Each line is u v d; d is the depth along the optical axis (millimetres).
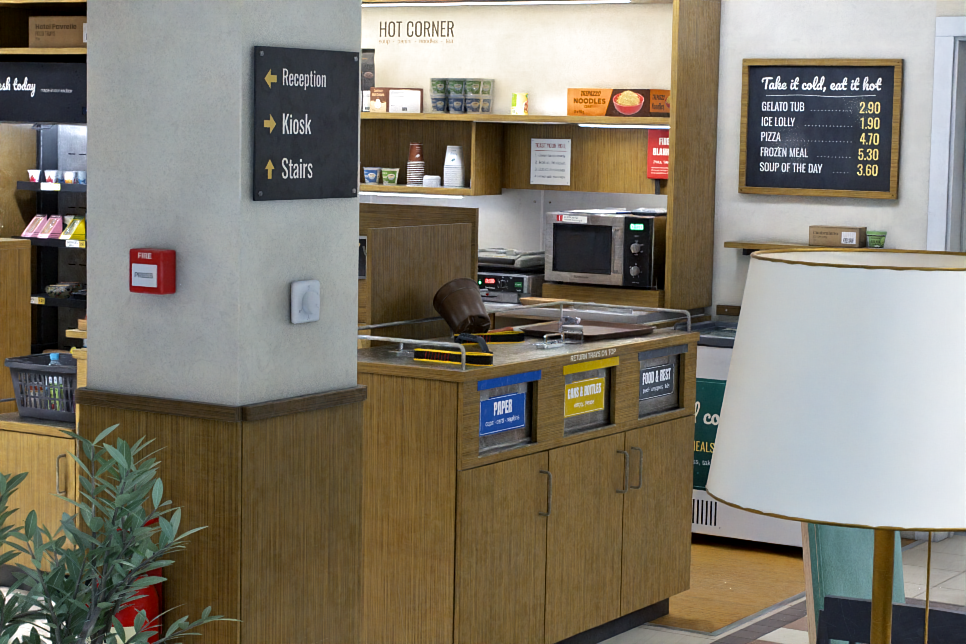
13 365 7438
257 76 4041
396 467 6100
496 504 6157
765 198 9002
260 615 4175
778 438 2086
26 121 10300
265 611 4188
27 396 7453
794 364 2081
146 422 4200
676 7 8715
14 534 2079
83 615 2209
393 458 6104
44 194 10945
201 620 2332
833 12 8773
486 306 9040
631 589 6929
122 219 4209
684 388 7159
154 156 4152
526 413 6313
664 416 7045
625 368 6784
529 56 9559
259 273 4113
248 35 4032
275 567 4206
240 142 4035
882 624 2214
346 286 4364
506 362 6183
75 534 2177
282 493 4208
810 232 8755
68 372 7305
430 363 6120
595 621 6731
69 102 10138
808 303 2077
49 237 10674
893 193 8665
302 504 4268
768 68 8934
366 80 9868
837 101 8778
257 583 4159
